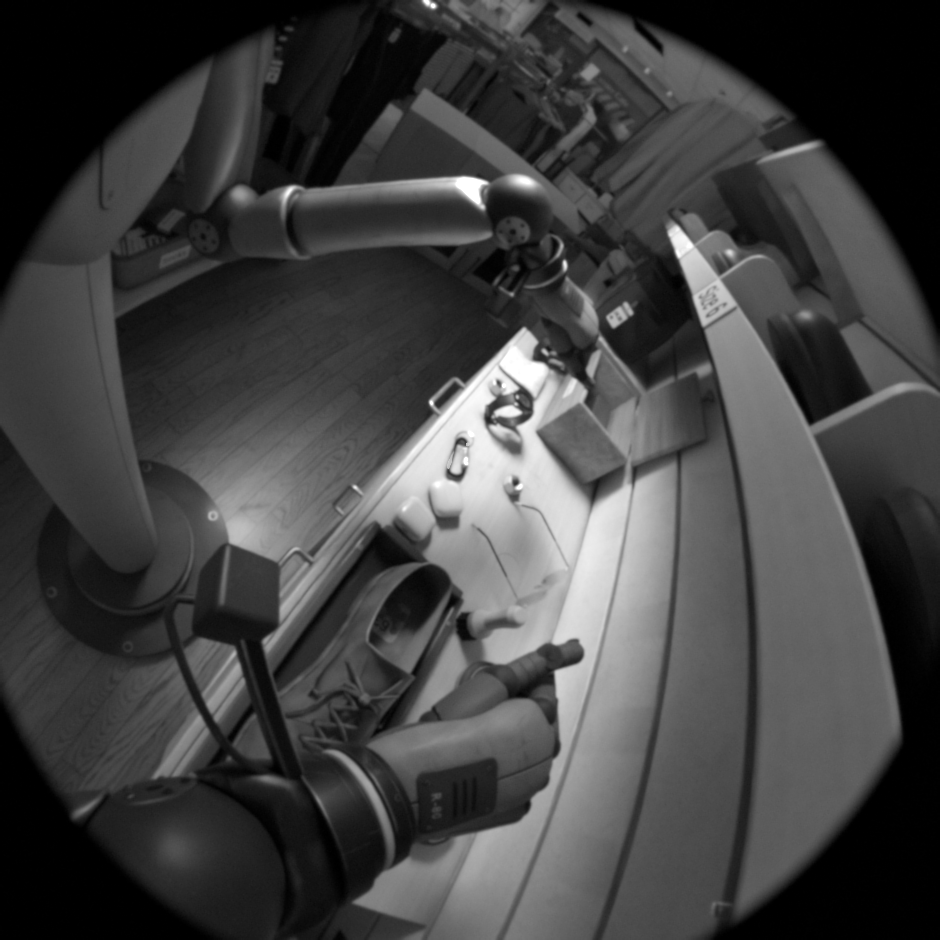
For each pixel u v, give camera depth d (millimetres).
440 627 427
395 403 1622
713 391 683
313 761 125
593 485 799
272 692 113
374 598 351
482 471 605
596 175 1346
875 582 73
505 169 1635
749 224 1014
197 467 1041
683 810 244
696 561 446
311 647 349
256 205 306
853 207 257
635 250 2225
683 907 179
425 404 1728
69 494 357
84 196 95
